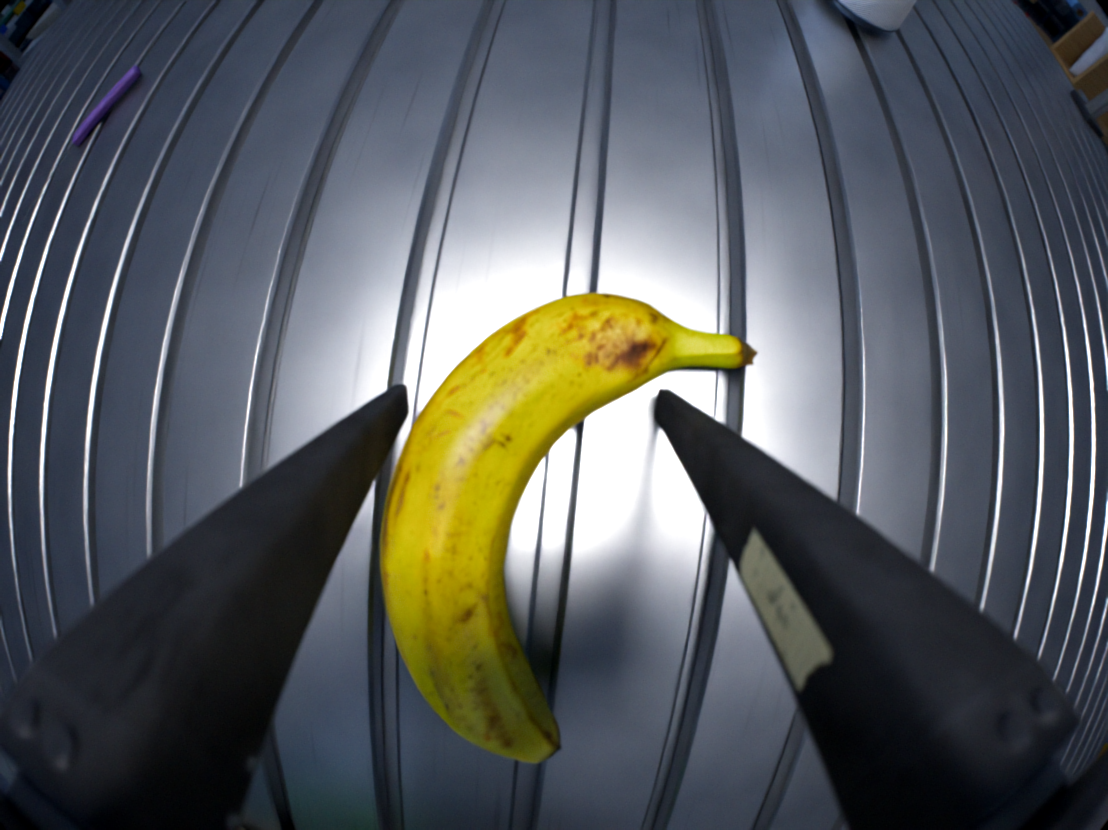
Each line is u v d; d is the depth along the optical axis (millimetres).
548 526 150
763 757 133
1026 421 150
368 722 130
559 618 137
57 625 125
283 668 51
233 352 138
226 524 54
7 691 109
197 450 135
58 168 142
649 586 138
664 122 152
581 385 118
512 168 147
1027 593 143
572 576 137
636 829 129
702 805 131
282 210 143
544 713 119
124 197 142
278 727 127
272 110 147
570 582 137
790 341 146
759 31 160
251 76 149
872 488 143
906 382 147
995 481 149
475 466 110
